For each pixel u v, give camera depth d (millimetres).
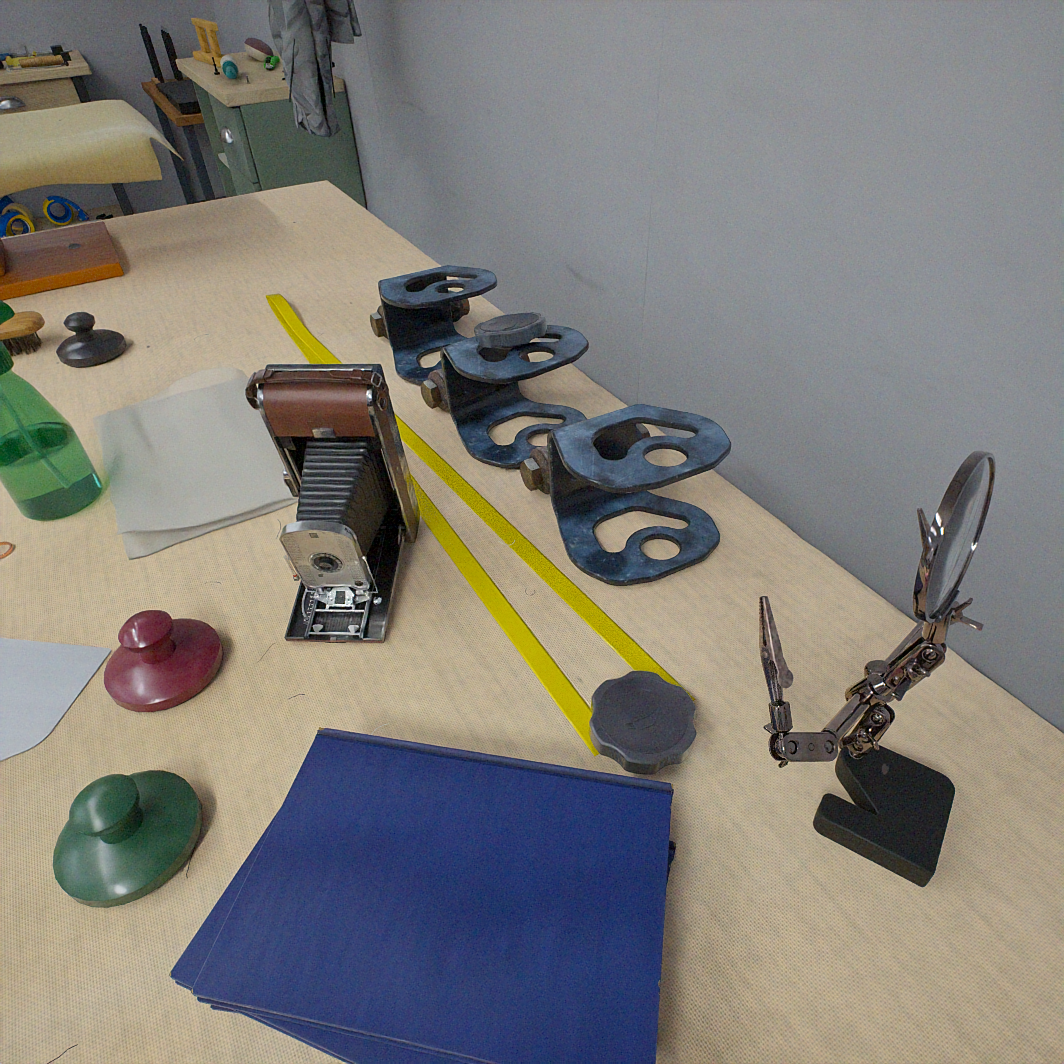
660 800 355
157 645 449
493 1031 284
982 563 828
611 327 1329
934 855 358
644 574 523
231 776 421
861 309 851
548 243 1421
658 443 509
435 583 537
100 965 347
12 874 382
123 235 1164
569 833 344
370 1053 289
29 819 405
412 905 321
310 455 490
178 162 3434
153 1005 334
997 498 785
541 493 615
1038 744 420
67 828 382
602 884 326
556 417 698
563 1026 285
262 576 548
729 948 344
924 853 359
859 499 955
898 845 362
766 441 1073
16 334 824
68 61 2830
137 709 451
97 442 698
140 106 3316
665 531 561
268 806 406
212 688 470
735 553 551
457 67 1492
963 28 654
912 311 795
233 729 446
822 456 986
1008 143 655
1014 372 722
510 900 322
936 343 784
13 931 360
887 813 375
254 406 467
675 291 1135
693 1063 310
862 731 381
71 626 516
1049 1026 316
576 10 1107
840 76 773
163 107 2818
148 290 985
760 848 379
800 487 1044
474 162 1573
